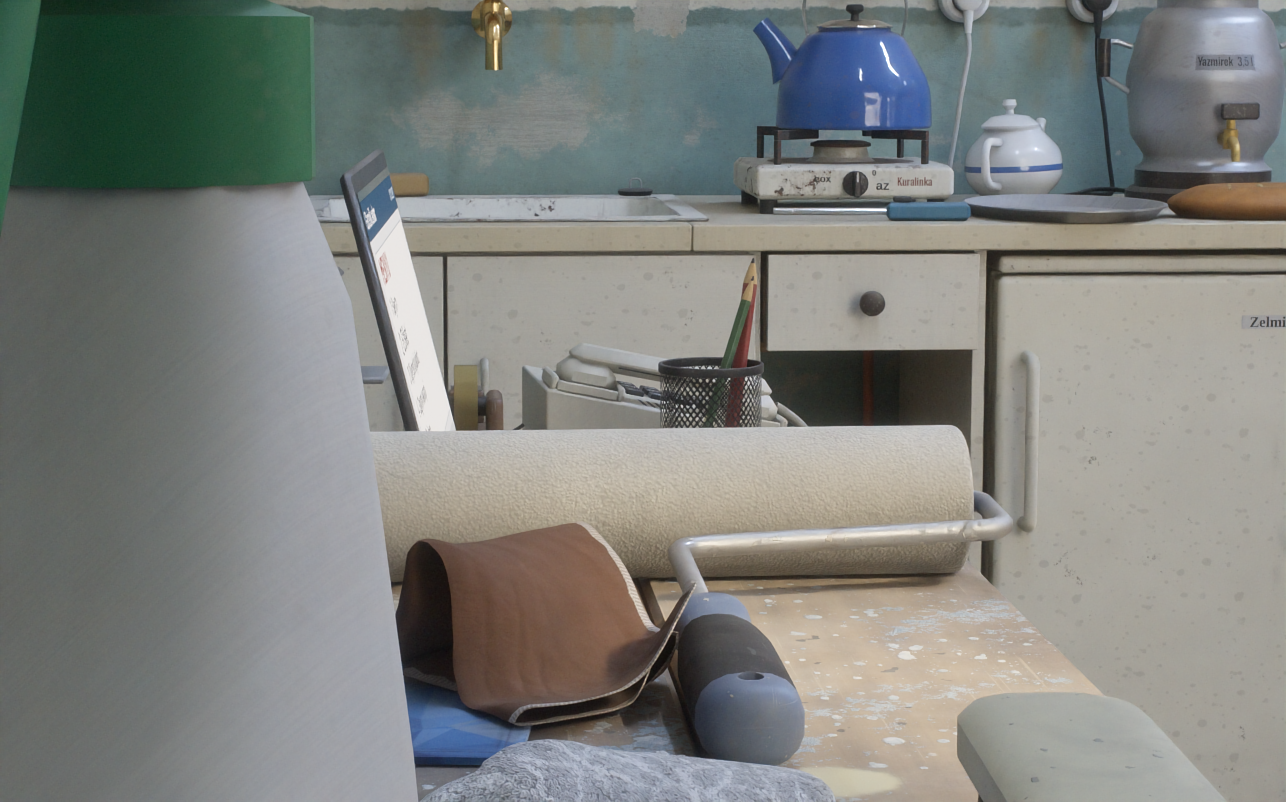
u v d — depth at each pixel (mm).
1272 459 3349
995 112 3859
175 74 259
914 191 3436
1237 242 3296
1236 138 3543
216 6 264
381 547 285
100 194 262
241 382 260
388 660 280
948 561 1124
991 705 635
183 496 255
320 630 263
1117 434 3331
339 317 277
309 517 265
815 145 3528
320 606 264
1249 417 3340
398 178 3699
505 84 3804
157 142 260
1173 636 3369
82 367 257
